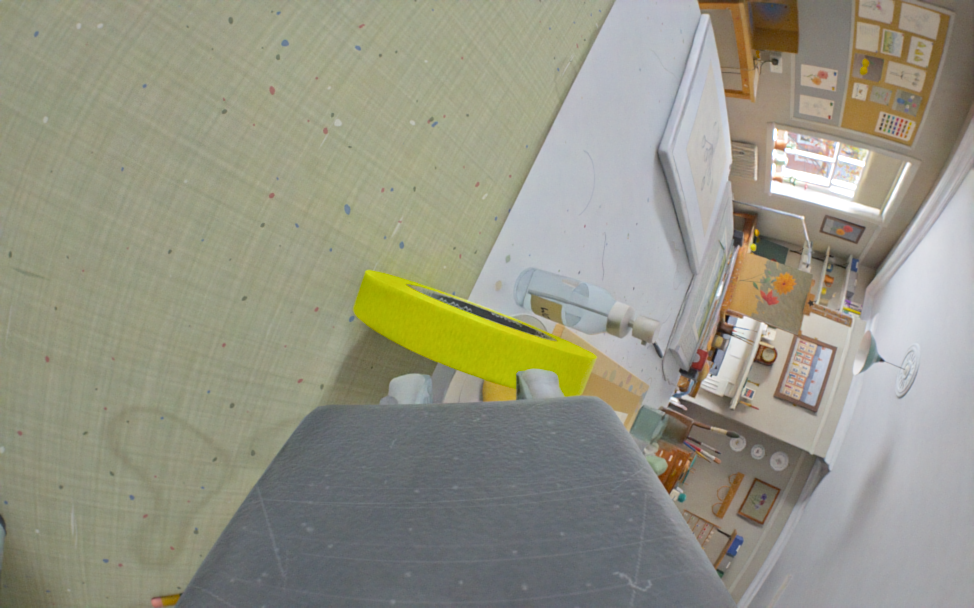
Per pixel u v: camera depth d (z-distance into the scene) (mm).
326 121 162
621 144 381
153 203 116
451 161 226
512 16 218
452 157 226
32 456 85
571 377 153
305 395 200
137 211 111
